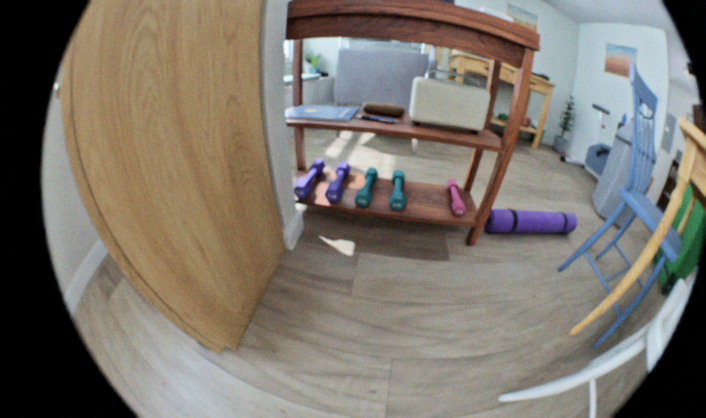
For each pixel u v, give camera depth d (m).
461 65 1.814
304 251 0.699
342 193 0.826
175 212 0.229
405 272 0.660
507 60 0.453
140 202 0.156
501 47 0.439
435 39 0.463
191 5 0.156
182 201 0.245
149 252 0.165
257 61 0.388
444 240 0.800
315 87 1.984
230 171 0.374
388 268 0.671
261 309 0.475
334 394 0.303
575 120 2.052
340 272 0.641
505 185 1.243
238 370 0.292
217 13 0.219
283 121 0.567
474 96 0.589
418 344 0.439
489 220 0.851
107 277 0.244
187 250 0.251
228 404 0.191
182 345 0.272
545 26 1.710
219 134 0.325
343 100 1.537
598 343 0.238
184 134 0.237
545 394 0.150
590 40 1.359
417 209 0.773
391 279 0.633
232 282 0.377
